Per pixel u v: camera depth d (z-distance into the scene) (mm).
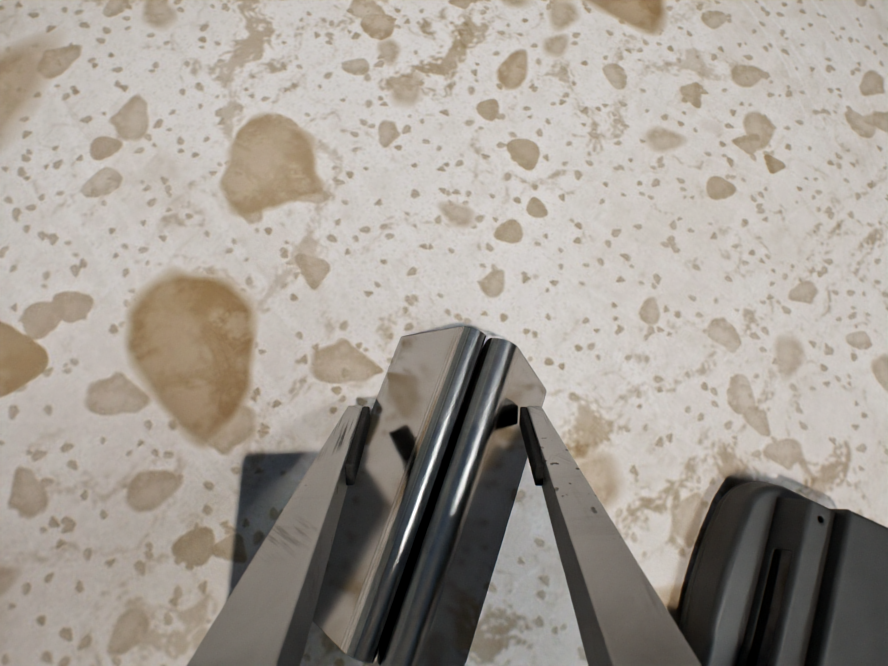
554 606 170
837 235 223
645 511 181
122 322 180
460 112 219
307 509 117
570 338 196
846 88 247
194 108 207
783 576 157
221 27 219
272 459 173
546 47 234
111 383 174
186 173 198
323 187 203
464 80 224
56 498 163
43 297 180
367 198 204
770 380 200
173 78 209
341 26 225
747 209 221
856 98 246
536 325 196
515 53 231
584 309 200
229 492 169
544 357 193
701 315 205
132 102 204
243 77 213
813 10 259
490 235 205
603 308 201
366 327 189
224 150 203
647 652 82
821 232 222
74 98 202
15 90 201
